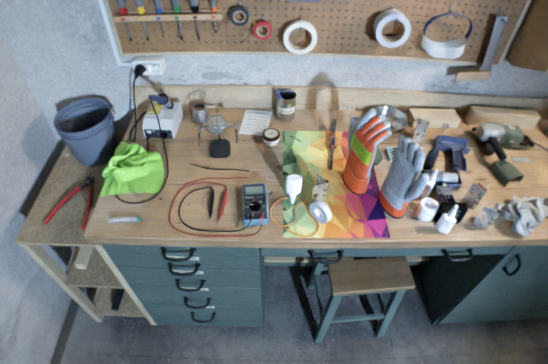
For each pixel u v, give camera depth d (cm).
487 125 127.6
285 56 130.8
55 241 116.1
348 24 118.7
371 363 164.9
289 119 139.6
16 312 130.9
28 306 138.4
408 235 106.9
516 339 171.8
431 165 122.1
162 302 147.1
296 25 114.0
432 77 136.8
